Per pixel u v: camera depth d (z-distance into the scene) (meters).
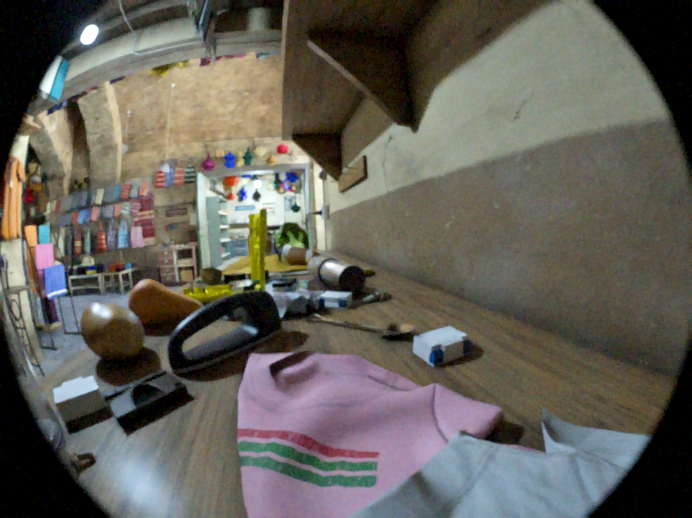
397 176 0.600
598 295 0.173
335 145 1.110
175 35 1.077
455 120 0.364
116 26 0.809
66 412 0.085
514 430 0.111
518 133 0.251
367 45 0.446
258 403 0.141
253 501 0.070
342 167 1.118
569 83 0.163
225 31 1.172
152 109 4.230
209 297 0.412
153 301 0.288
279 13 1.241
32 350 0.848
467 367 0.192
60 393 0.091
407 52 0.458
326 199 1.584
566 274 0.212
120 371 0.173
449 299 0.391
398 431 0.119
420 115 0.462
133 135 4.366
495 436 0.111
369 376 0.184
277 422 0.119
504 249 0.304
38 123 2.306
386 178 0.665
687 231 0.075
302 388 0.173
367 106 0.740
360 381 0.181
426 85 0.421
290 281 0.554
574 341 0.192
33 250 1.352
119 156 4.303
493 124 0.288
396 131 0.574
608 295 0.162
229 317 0.343
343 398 0.140
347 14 0.369
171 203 4.887
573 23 0.120
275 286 0.540
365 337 0.275
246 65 4.260
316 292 0.407
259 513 0.065
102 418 0.106
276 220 7.353
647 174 0.109
